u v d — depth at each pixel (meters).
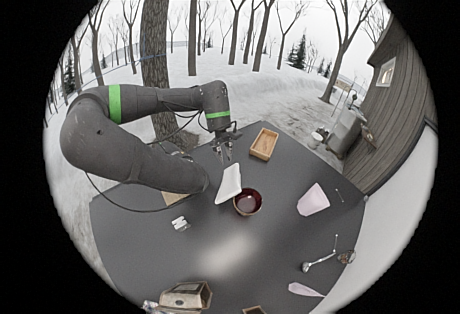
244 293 0.200
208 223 0.466
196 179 0.355
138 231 0.327
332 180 0.715
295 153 0.906
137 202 0.443
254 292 0.205
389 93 0.752
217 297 0.170
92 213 0.222
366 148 1.195
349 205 0.538
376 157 0.788
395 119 0.539
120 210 0.361
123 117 0.218
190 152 0.795
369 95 1.986
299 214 0.530
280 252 0.373
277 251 0.378
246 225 0.481
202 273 0.266
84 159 0.060
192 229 0.427
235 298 0.174
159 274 0.194
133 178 0.148
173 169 0.267
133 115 0.247
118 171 0.122
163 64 1.012
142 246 0.275
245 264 0.327
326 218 0.494
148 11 0.456
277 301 0.144
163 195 0.515
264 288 0.221
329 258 0.292
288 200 0.598
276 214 0.533
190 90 0.437
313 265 0.285
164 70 1.066
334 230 0.424
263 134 1.030
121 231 0.275
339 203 0.563
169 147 0.463
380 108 1.069
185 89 0.418
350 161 1.647
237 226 0.473
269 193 0.629
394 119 0.568
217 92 0.399
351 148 1.991
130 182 0.149
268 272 0.293
